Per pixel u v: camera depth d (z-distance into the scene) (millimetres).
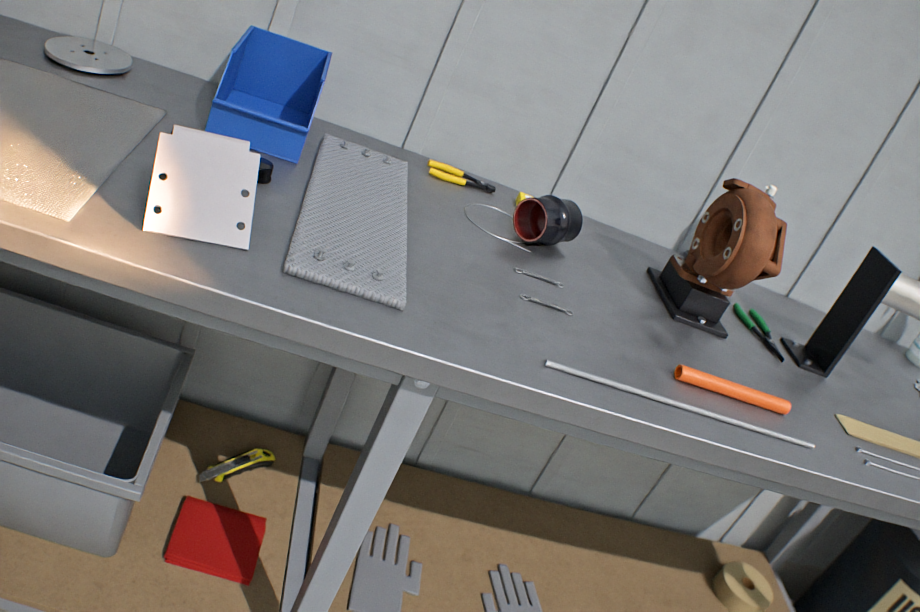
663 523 2007
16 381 1461
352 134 1379
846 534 2096
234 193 908
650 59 1367
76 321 1407
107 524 1199
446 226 1196
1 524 1201
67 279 833
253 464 1571
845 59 1374
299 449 1686
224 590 1305
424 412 949
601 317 1143
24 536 1213
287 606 1353
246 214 910
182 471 1493
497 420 1787
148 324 1606
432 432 1787
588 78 1382
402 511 1654
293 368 1683
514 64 1363
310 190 1084
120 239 817
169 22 1285
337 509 1072
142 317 1596
